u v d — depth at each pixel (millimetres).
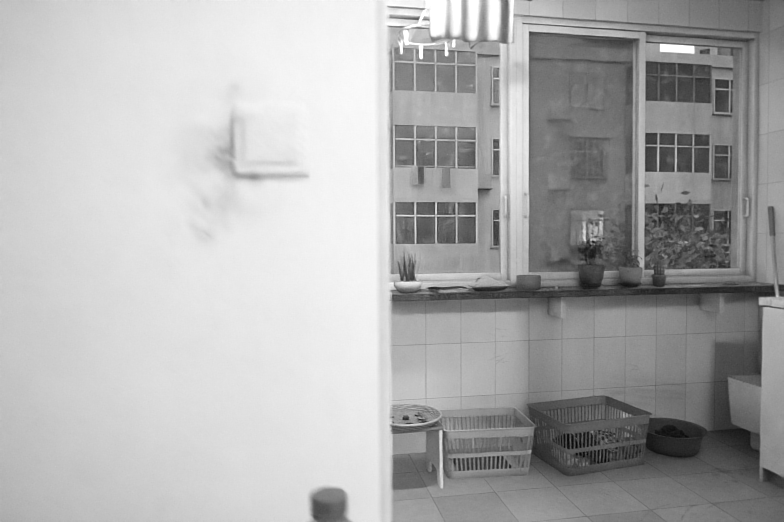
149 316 681
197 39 680
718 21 3404
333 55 709
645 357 3393
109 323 673
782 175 3334
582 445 2837
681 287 3179
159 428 687
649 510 2475
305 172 700
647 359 3396
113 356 675
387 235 787
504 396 3246
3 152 647
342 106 713
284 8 696
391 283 3149
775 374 2637
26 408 661
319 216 712
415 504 2551
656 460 3032
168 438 690
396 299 2893
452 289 2981
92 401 673
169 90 676
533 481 2784
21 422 660
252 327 703
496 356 3229
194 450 695
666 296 3404
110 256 671
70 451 671
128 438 681
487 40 2216
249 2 689
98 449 676
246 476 707
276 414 711
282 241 705
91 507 677
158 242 680
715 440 3321
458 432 2789
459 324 3184
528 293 3016
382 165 782
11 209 651
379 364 791
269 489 713
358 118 717
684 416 3453
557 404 3212
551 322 3280
